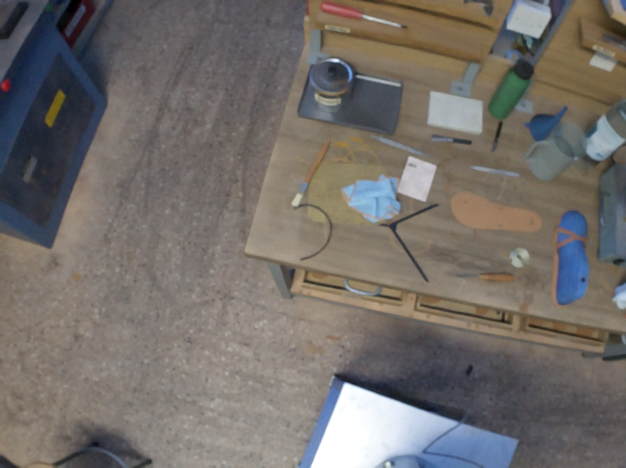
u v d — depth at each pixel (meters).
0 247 2.010
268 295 1.952
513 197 1.162
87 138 2.117
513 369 1.853
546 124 1.174
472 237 1.131
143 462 1.672
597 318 1.066
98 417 1.787
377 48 1.259
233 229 2.038
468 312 1.724
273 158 1.193
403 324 1.915
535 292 1.088
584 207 1.155
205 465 1.740
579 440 1.745
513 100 1.130
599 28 0.868
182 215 2.057
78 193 2.092
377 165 1.182
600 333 1.671
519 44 1.332
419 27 1.044
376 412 0.994
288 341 1.896
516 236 1.131
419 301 1.674
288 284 1.659
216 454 1.755
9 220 1.638
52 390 1.814
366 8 1.061
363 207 1.133
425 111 1.235
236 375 1.854
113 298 1.944
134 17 2.415
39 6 1.408
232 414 1.806
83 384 1.829
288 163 1.189
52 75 1.694
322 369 1.862
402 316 1.738
